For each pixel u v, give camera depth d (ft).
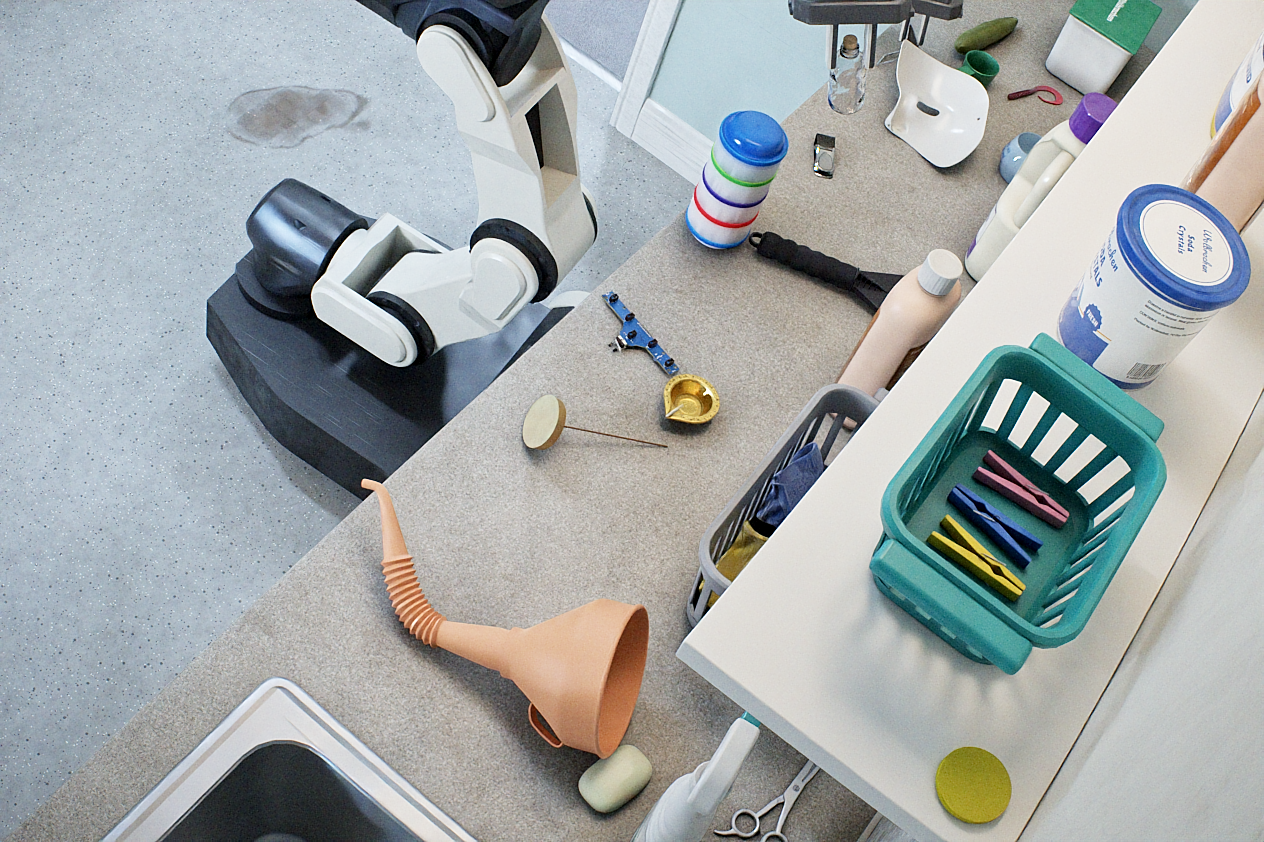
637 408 5.508
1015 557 3.270
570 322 5.658
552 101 6.748
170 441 8.154
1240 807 1.820
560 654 4.398
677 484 5.359
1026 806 2.935
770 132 5.649
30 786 6.770
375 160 9.778
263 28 10.223
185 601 7.622
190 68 9.824
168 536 7.812
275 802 4.743
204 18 10.134
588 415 5.431
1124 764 2.551
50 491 7.750
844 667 3.023
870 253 6.296
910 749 2.948
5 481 7.698
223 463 8.172
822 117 6.721
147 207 9.050
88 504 7.776
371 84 10.174
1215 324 3.941
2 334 8.224
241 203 9.271
